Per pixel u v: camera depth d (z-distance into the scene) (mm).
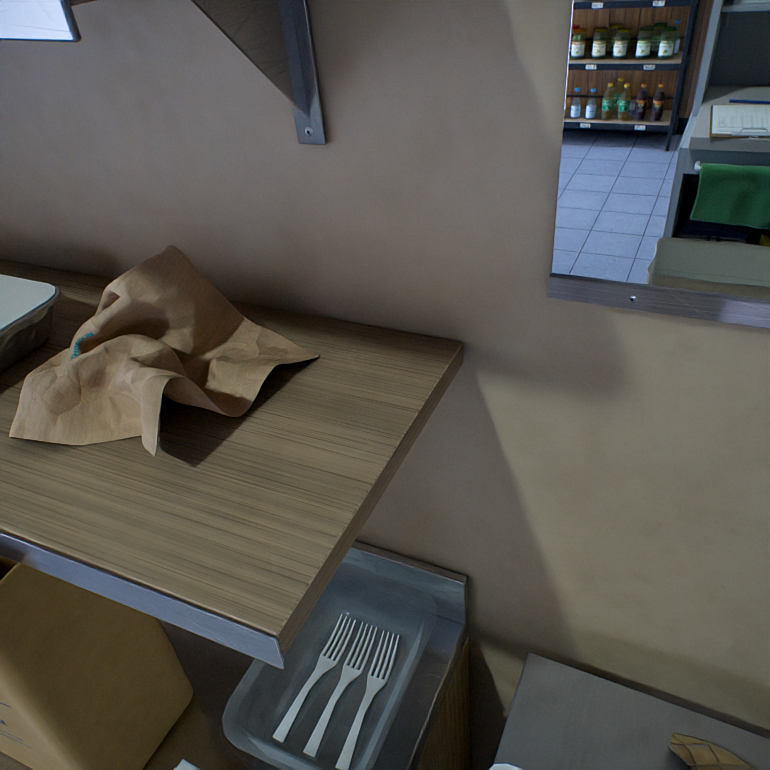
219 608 381
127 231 672
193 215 622
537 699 660
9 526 446
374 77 473
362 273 579
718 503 564
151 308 535
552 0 401
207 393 542
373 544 815
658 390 524
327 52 477
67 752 602
